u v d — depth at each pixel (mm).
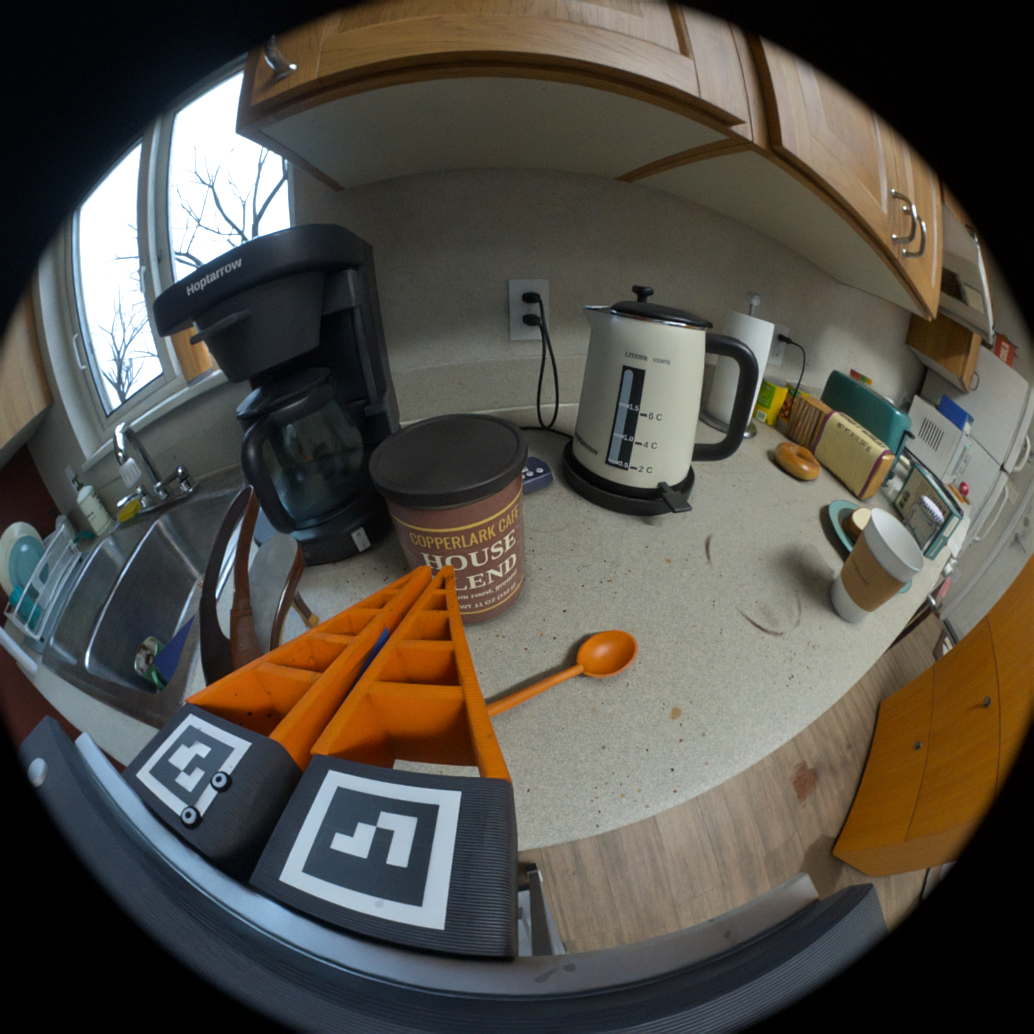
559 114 128
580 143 193
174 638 297
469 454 195
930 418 476
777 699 188
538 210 350
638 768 171
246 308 146
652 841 626
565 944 369
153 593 359
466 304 454
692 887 459
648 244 400
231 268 112
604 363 293
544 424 533
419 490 166
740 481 412
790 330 519
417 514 181
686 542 326
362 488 335
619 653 235
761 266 410
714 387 530
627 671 228
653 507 347
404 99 81
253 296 143
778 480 418
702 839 589
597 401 321
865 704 735
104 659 187
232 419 458
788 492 394
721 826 606
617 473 343
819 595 255
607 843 646
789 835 479
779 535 327
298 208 252
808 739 739
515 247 395
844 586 224
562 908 481
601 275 443
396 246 357
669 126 112
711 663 224
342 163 172
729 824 602
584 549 324
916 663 732
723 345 258
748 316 386
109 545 374
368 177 239
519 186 314
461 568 211
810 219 180
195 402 410
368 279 273
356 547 311
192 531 459
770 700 189
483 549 206
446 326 474
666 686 215
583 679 226
